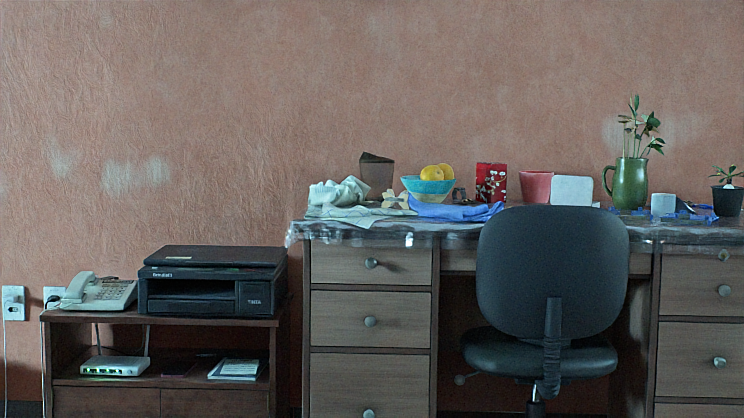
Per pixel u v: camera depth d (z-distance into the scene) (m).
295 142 3.202
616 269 2.497
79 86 3.200
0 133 3.226
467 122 3.179
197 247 3.137
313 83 3.177
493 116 3.174
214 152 3.214
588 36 3.135
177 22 3.166
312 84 3.178
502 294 2.513
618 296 2.523
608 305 2.519
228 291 2.937
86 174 3.234
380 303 2.668
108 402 2.905
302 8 3.149
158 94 3.196
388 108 3.180
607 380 3.270
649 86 3.149
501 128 3.178
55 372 2.932
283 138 3.202
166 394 2.897
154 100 3.198
